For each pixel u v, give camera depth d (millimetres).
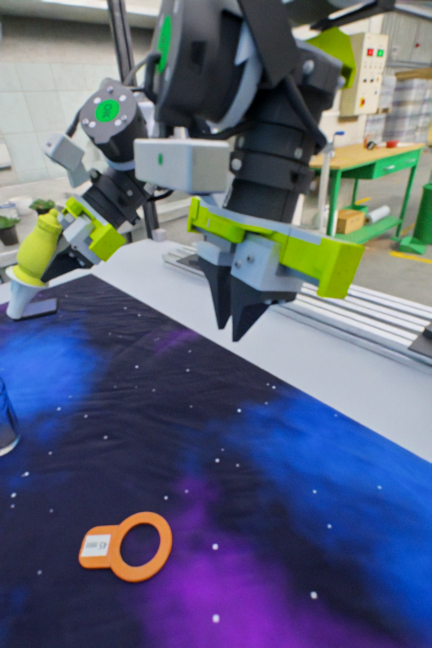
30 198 1430
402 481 399
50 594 327
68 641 296
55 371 621
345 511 374
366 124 6902
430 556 333
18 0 1176
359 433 461
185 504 393
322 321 674
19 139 1485
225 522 373
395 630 288
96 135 324
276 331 687
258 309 265
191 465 436
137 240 1329
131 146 343
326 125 2917
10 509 402
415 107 7547
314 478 410
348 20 214
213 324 726
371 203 4783
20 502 409
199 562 341
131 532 370
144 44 1686
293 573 328
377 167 2582
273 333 682
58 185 1632
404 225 3847
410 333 603
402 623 292
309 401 517
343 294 201
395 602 304
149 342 682
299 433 468
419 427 464
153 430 489
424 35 10410
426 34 10467
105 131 323
